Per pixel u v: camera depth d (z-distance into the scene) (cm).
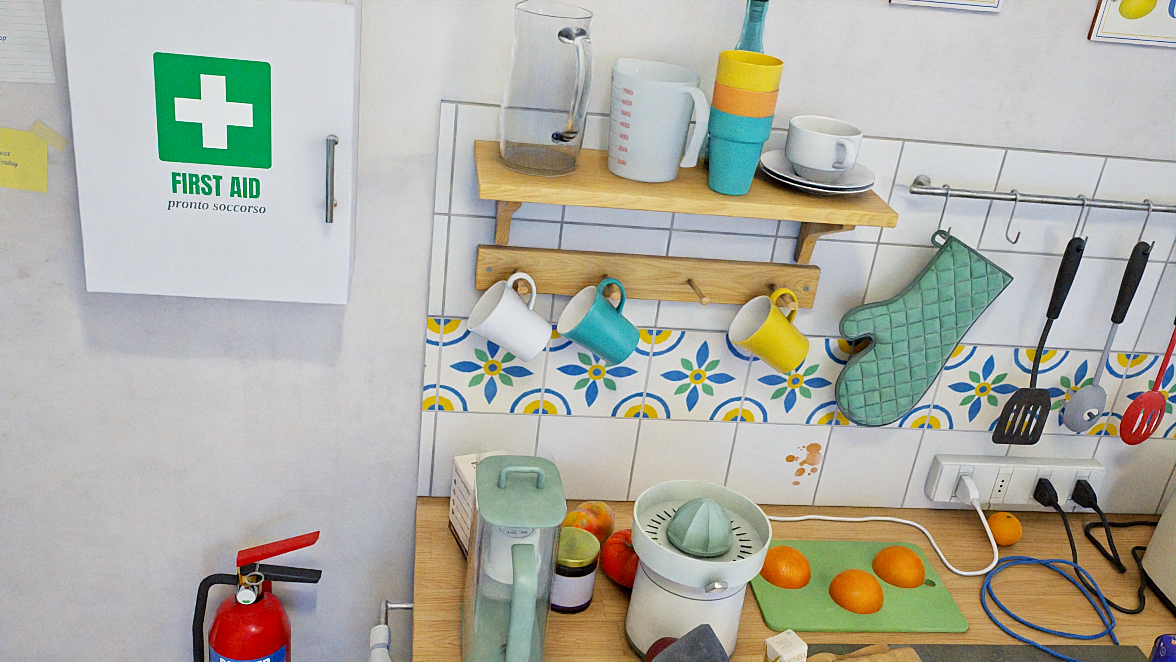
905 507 175.3
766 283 152.1
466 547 149.7
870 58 142.4
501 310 139.7
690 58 139.3
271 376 151.5
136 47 117.1
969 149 148.9
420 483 161.3
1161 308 164.6
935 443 170.4
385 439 158.4
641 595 134.4
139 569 162.7
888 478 172.3
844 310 157.6
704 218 148.3
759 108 125.3
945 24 141.7
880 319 151.1
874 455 169.9
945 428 169.2
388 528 165.3
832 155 132.4
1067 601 158.7
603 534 154.3
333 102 122.3
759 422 164.2
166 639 169.1
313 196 126.8
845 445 168.3
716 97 126.9
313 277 131.2
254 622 155.4
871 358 154.0
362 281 147.0
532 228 145.7
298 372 151.8
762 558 129.9
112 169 122.5
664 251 149.7
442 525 156.8
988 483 171.3
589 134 141.0
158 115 120.4
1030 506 178.6
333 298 132.8
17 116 131.8
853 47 141.5
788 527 166.8
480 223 144.4
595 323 142.1
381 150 139.4
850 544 163.4
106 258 126.9
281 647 158.3
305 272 130.8
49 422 150.2
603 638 139.7
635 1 135.2
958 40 142.9
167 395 150.7
